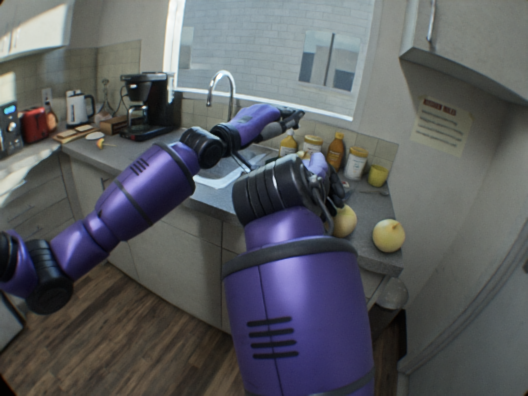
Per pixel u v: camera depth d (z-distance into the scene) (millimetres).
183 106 1284
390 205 826
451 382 584
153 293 1301
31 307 232
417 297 1208
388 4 732
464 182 902
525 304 404
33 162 783
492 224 709
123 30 1219
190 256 873
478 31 441
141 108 1042
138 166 420
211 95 915
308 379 134
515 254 534
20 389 311
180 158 448
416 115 888
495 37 416
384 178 937
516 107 602
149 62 1253
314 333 149
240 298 182
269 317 162
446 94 797
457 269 890
